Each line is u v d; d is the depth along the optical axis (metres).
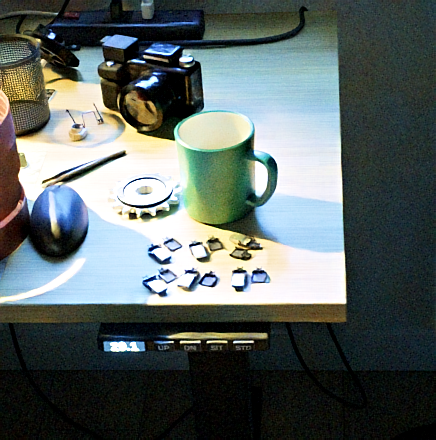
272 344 2.050
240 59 1.505
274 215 1.204
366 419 1.970
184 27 1.532
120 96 1.341
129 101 1.347
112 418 2.013
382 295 1.983
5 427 2.013
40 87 1.364
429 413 1.973
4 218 1.164
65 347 2.092
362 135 1.798
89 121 1.395
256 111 1.389
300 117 1.369
